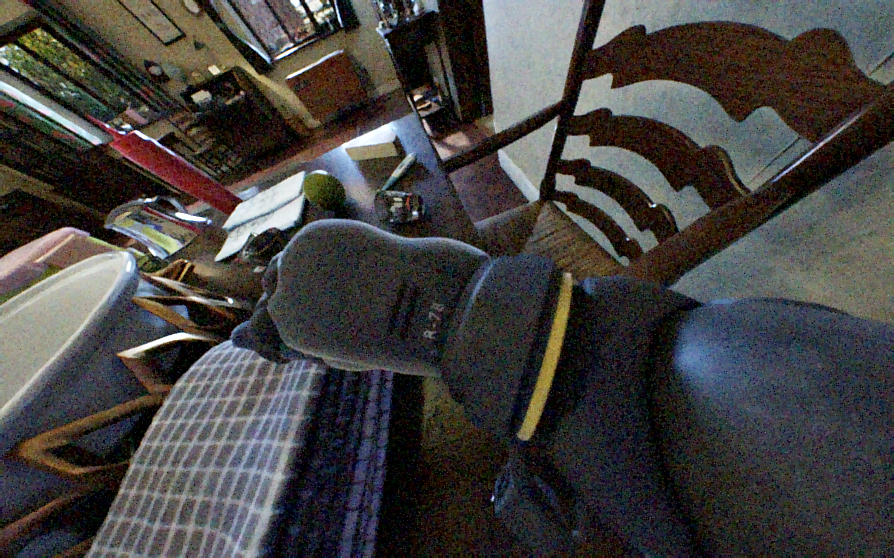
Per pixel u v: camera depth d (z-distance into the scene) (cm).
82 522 17.6
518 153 120.3
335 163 47.6
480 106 205.8
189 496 10.1
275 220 37.0
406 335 6.9
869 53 22.2
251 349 9.9
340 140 298.6
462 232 24.1
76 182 315.2
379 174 38.3
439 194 29.6
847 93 17.7
